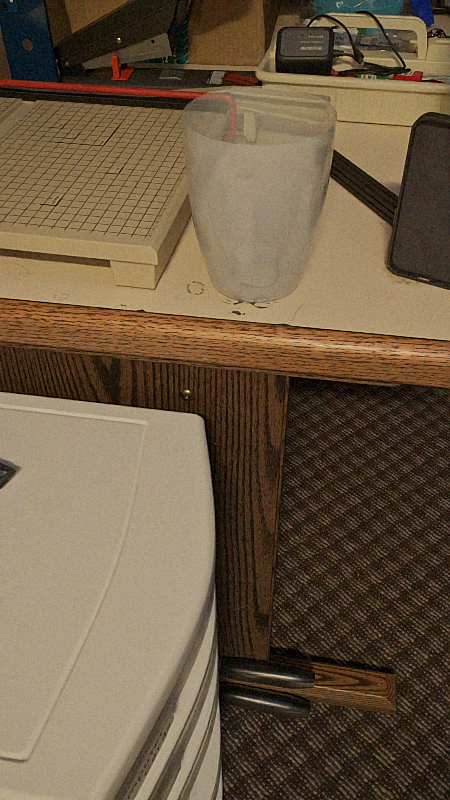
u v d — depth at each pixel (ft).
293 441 4.944
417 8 4.214
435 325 1.958
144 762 1.578
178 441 1.994
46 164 2.353
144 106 2.734
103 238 1.990
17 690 1.470
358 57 2.914
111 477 1.900
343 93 2.935
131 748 1.399
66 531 1.769
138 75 3.325
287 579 4.117
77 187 2.226
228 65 3.608
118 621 1.581
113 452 1.968
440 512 4.471
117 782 1.378
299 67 2.944
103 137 2.516
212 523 1.792
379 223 2.385
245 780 3.316
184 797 2.573
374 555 4.235
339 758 3.384
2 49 3.614
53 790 1.325
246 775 3.332
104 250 1.993
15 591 1.643
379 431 5.010
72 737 1.396
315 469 4.749
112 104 2.752
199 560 1.698
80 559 1.707
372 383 2.048
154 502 1.832
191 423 2.047
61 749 1.379
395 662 3.737
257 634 3.271
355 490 4.610
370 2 3.906
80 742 1.389
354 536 4.339
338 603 3.998
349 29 3.282
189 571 1.676
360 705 3.507
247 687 3.534
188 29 3.507
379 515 4.457
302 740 3.447
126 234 2.005
